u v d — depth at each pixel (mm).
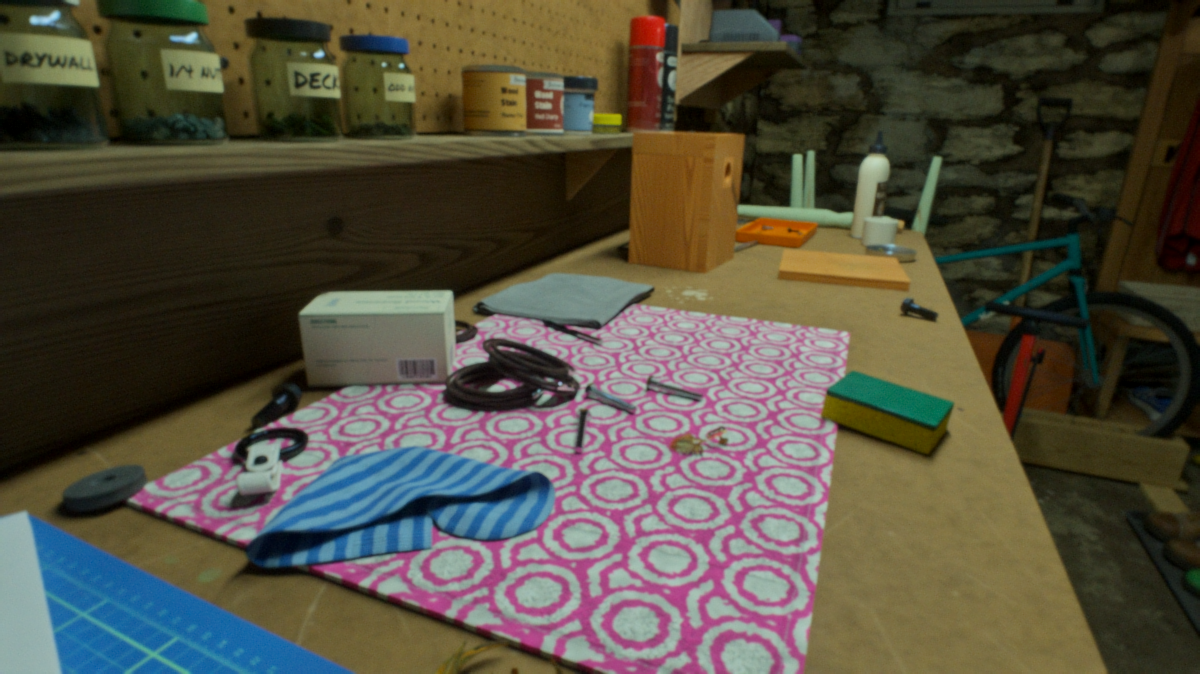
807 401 514
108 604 283
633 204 985
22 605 268
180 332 483
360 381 517
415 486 361
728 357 608
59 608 279
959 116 2670
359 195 636
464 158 617
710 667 259
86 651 257
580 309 716
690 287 878
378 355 512
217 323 511
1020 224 2704
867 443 457
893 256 1076
